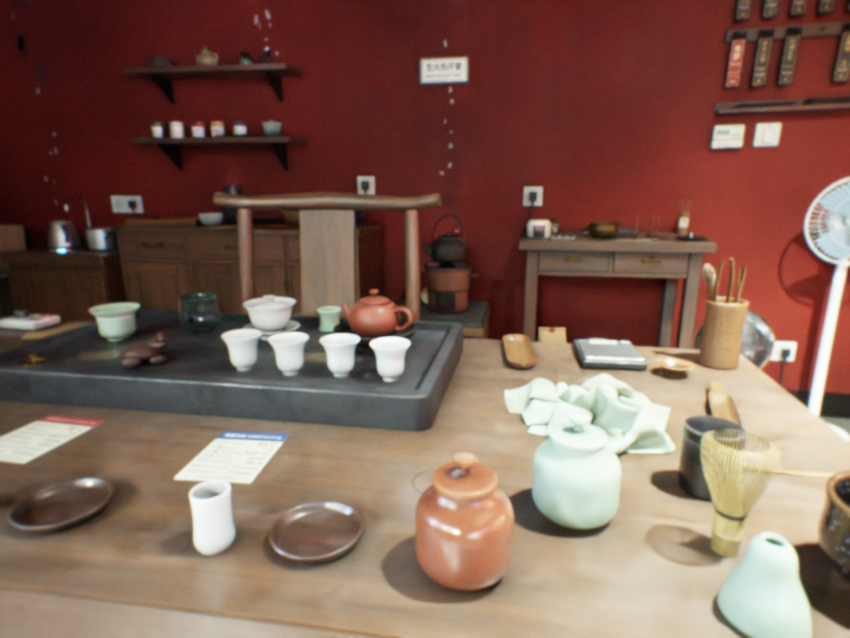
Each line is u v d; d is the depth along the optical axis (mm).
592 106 2352
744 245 2379
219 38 2575
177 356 926
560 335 2429
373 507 563
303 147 2629
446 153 2511
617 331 2570
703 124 2293
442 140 2500
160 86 2586
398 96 2489
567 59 2325
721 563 484
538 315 2620
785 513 556
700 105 2278
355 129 2561
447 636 406
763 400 836
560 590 450
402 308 937
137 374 806
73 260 2504
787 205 2312
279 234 2340
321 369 857
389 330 940
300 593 448
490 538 427
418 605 435
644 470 634
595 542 509
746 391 871
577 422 519
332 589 452
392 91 2488
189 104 2681
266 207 1257
